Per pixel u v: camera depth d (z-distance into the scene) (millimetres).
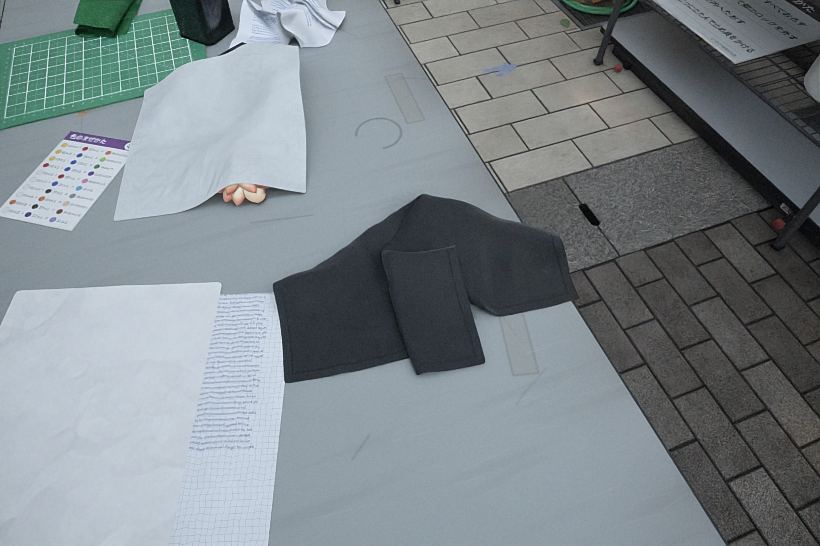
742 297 1364
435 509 403
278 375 469
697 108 1681
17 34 802
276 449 431
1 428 445
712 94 1721
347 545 390
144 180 612
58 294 523
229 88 666
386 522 399
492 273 523
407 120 665
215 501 409
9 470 425
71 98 702
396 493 410
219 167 580
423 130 654
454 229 539
